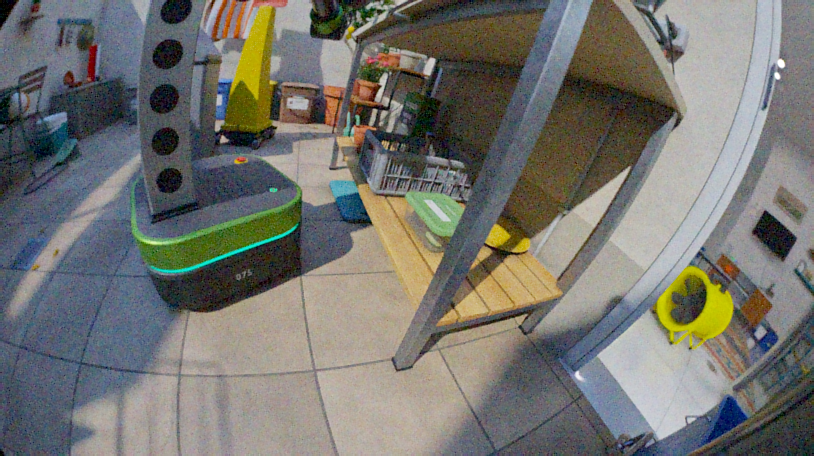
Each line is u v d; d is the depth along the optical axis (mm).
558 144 754
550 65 223
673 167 439
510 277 677
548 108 261
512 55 666
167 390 321
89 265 398
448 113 1313
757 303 1461
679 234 442
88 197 574
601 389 646
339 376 530
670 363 815
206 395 363
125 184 758
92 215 529
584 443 476
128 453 155
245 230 515
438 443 448
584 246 691
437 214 683
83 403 150
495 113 1004
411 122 1270
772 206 1406
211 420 326
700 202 387
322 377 513
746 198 2881
